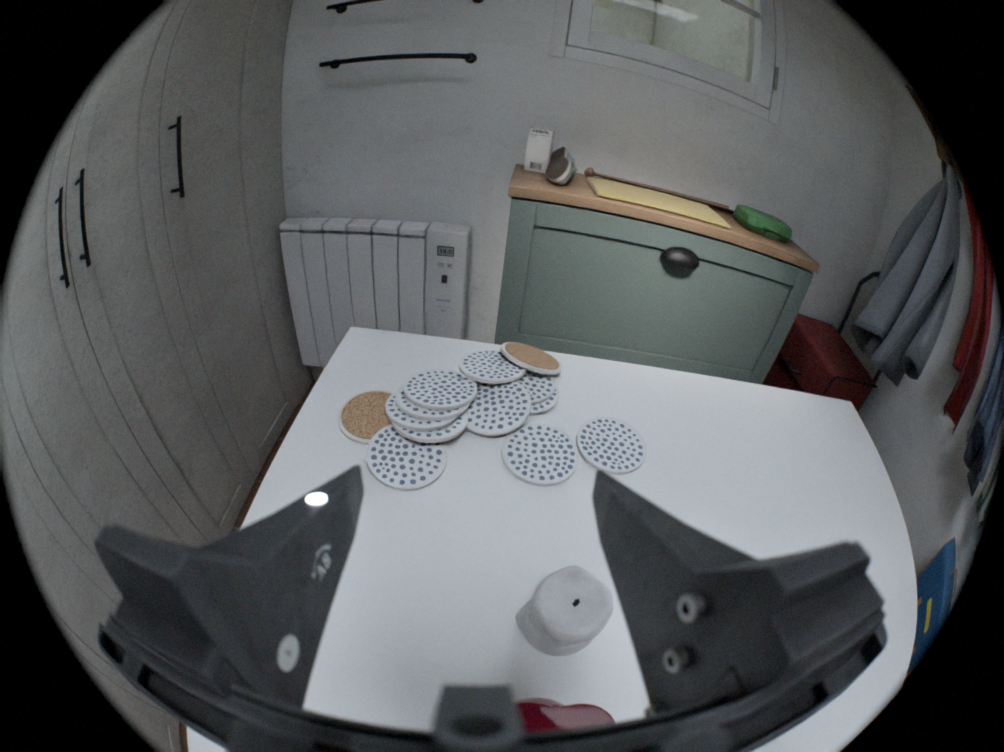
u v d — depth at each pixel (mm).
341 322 1322
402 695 292
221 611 50
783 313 945
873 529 443
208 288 876
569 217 873
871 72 470
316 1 699
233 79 664
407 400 544
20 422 218
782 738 212
